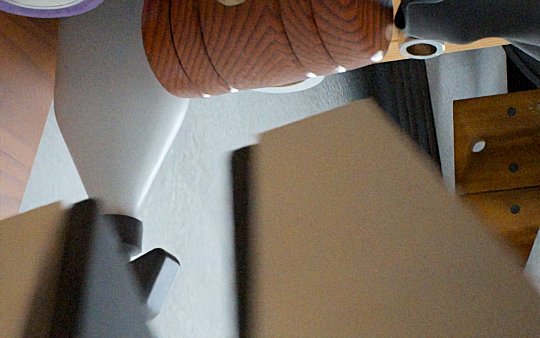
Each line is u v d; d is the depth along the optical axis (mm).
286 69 823
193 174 1308
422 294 57
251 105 1446
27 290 74
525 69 1405
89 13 943
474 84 2247
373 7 812
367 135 77
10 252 81
